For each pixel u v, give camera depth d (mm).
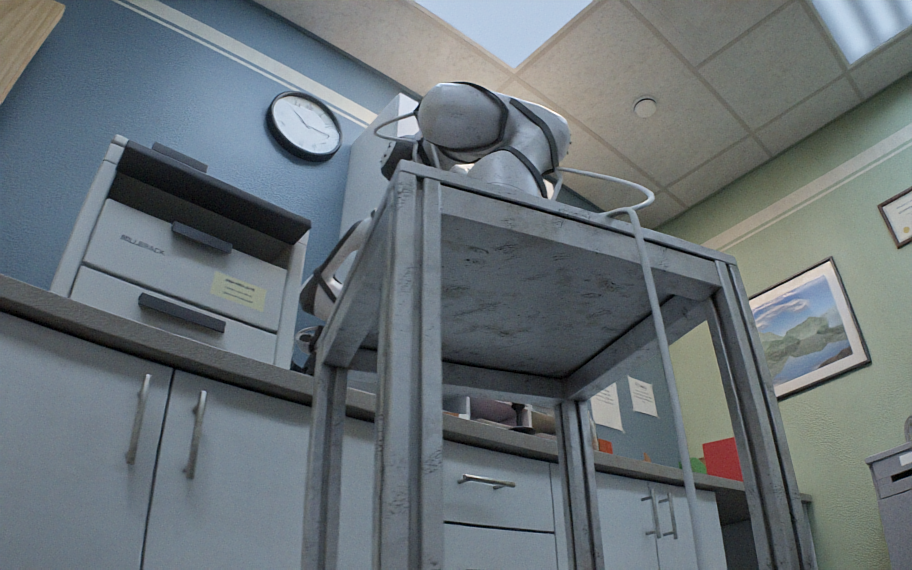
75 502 677
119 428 766
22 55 1289
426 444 402
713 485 1759
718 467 2247
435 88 882
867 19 2261
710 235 3282
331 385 777
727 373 611
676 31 2409
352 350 746
